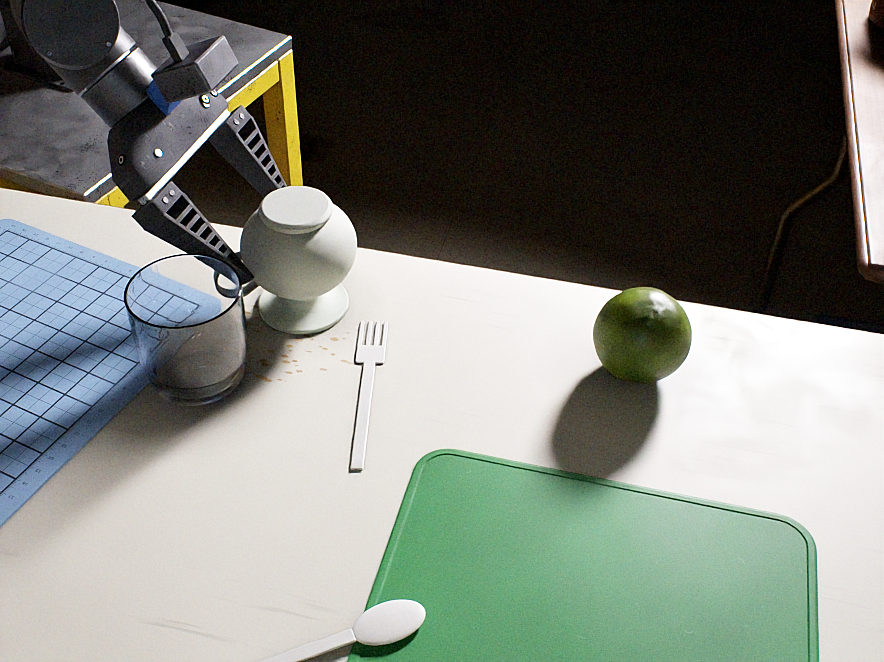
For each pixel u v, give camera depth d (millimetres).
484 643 631
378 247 2112
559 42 2771
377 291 869
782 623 645
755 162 2372
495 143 2404
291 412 767
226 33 1212
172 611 643
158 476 720
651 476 730
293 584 659
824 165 2369
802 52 2762
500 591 658
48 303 845
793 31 2849
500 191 2265
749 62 2715
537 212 2212
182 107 779
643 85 2615
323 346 819
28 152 1023
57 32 670
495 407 775
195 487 714
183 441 744
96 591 652
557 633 637
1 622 635
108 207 945
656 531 694
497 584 661
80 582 657
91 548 675
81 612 641
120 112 747
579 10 2912
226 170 2299
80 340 814
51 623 635
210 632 633
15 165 1006
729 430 764
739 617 648
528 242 2136
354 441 745
